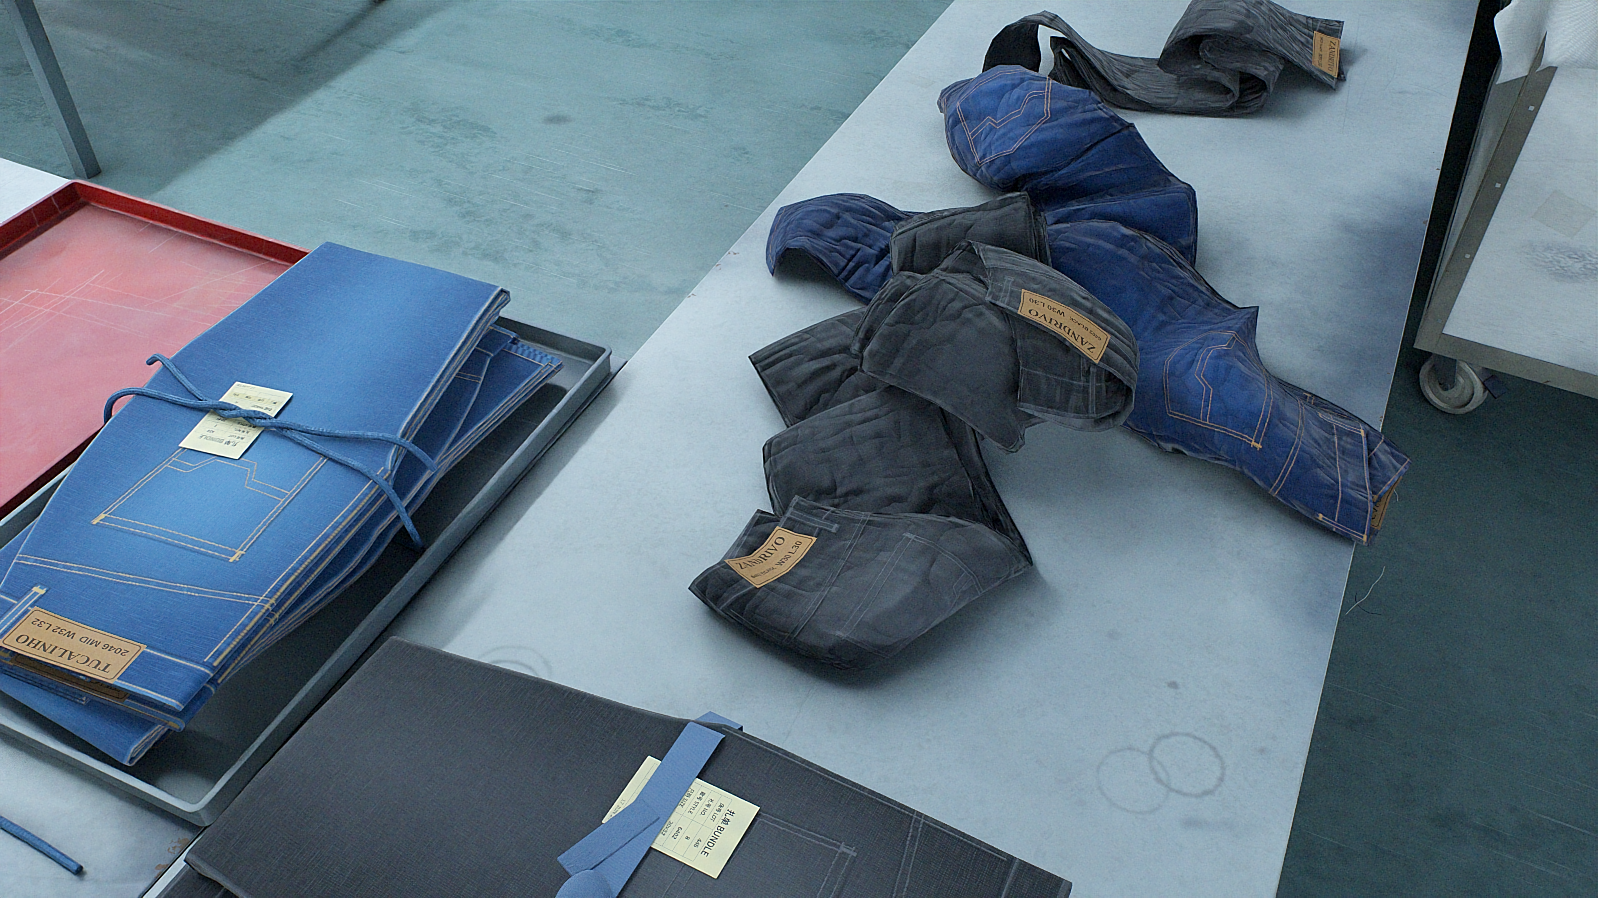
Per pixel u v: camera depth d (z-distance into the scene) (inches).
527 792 36.19
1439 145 69.85
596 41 143.04
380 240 115.01
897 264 55.01
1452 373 97.32
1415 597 86.34
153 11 147.09
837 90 135.61
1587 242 85.82
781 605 44.13
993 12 81.04
